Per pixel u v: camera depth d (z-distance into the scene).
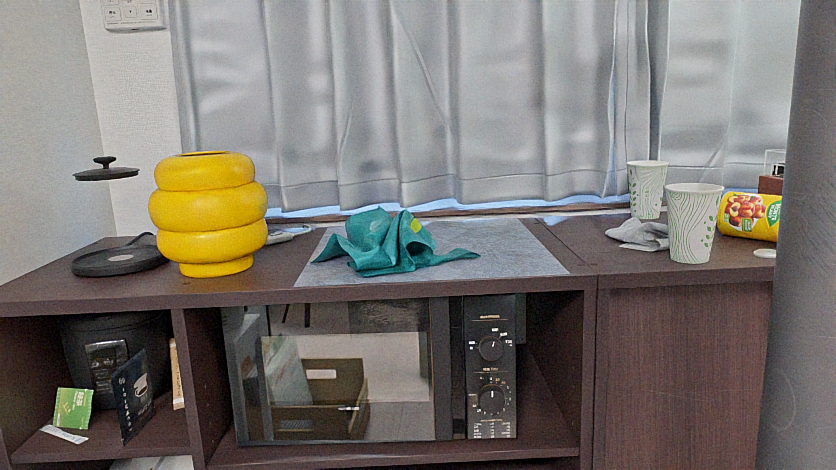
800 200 0.248
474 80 1.231
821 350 0.249
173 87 1.236
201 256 0.876
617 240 1.029
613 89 1.259
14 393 0.915
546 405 1.042
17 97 0.990
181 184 0.860
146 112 1.247
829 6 0.227
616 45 1.221
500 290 0.845
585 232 1.097
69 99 1.143
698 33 1.237
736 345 0.915
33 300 0.838
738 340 0.915
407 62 1.209
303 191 1.289
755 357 0.917
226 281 0.888
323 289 0.840
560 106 1.245
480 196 1.291
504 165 1.294
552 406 1.037
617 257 0.924
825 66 0.231
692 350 0.915
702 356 0.916
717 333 0.914
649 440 0.922
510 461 1.141
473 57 1.219
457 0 1.200
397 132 1.234
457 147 1.293
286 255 1.026
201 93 1.224
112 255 1.021
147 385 0.972
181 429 0.949
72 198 1.138
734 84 1.291
